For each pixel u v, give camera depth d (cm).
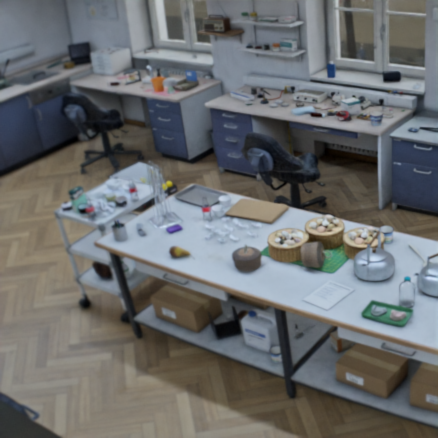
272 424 340.2
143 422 338.5
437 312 307.5
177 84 651.0
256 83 634.8
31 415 337.3
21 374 369.4
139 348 398.6
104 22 710.2
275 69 631.6
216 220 392.4
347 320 303.5
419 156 524.4
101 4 698.4
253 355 367.1
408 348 295.2
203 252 359.5
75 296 449.0
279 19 583.6
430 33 543.1
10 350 390.1
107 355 391.0
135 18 700.5
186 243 368.3
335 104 583.1
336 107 578.0
